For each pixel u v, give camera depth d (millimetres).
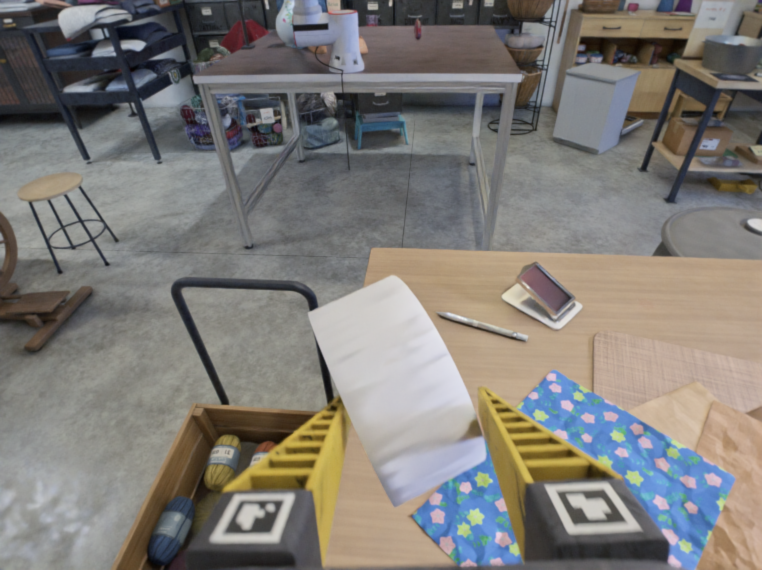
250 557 99
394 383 173
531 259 739
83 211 2802
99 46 2982
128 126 4130
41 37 3569
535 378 542
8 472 1394
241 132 3601
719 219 1144
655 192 2794
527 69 3606
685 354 561
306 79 1764
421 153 3376
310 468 139
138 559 877
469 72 1702
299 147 3220
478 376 547
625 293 664
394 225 2546
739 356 558
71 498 1325
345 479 447
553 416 496
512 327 613
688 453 448
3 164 3505
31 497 1327
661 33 3407
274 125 3497
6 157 3628
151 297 2089
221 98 3657
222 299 2064
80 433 1507
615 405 501
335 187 2954
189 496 1081
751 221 1123
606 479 115
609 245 2331
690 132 2623
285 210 2724
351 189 2924
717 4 2394
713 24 2460
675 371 540
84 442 1479
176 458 1017
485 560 383
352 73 1736
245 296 2076
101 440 1485
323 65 1865
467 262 737
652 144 2907
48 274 2263
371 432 169
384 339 180
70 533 1242
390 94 3161
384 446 170
